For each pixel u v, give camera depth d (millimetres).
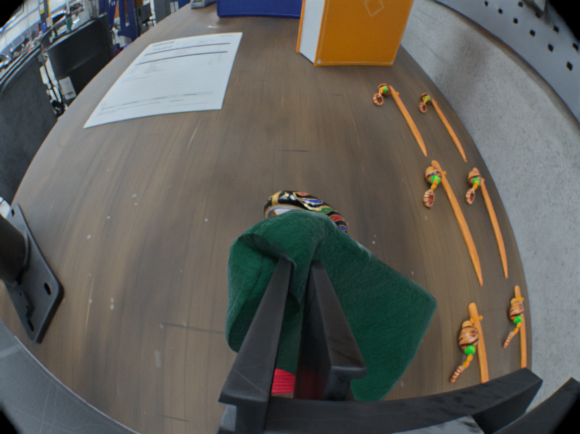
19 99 593
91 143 240
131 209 201
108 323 150
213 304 170
